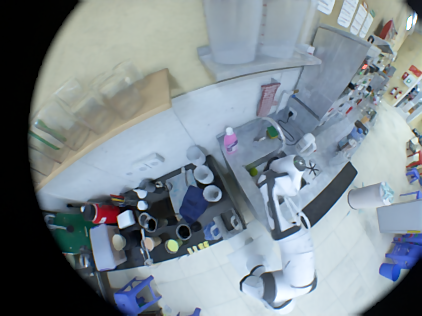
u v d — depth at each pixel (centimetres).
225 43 33.4
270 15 30.5
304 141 69.8
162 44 24.6
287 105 88.1
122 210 59.1
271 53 35.5
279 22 34.0
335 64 42.2
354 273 65.2
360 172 152.3
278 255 97.9
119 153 41.8
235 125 77.6
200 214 66.2
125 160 47.1
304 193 64.9
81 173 31.1
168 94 22.1
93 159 33.0
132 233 50.5
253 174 86.4
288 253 23.2
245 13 27.4
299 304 55.2
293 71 61.2
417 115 196.9
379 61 89.8
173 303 51.9
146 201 66.7
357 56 31.1
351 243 92.6
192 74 38.1
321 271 78.7
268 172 42.0
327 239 102.5
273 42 40.4
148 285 54.7
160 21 19.2
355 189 128.1
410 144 172.6
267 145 84.1
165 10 17.5
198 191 74.3
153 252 47.1
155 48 24.3
